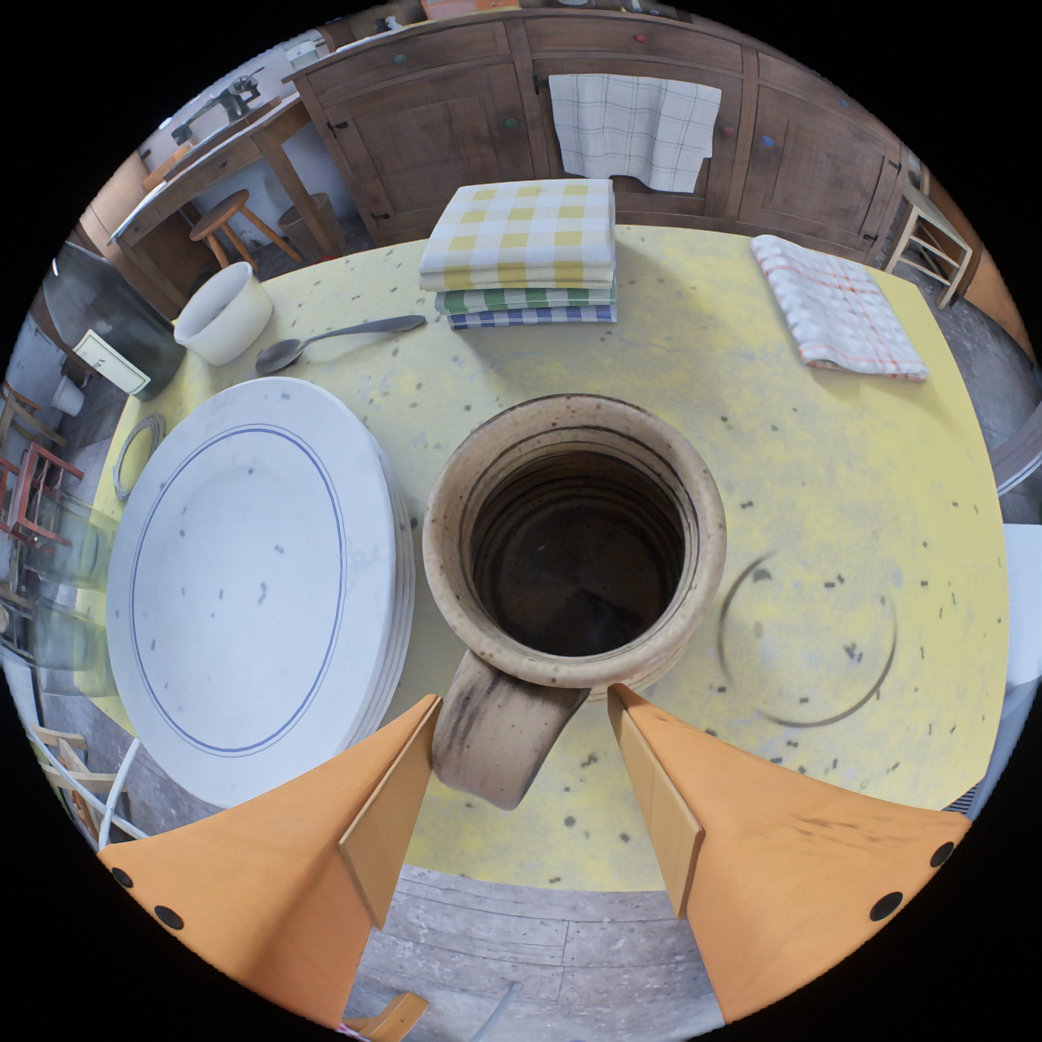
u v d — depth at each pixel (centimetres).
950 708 13.8
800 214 90.2
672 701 17.4
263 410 21.0
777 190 84.4
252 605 18.7
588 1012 53.3
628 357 22.7
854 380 20.4
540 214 20.7
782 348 21.7
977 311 93.5
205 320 28.6
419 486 22.2
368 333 26.3
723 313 22.9
